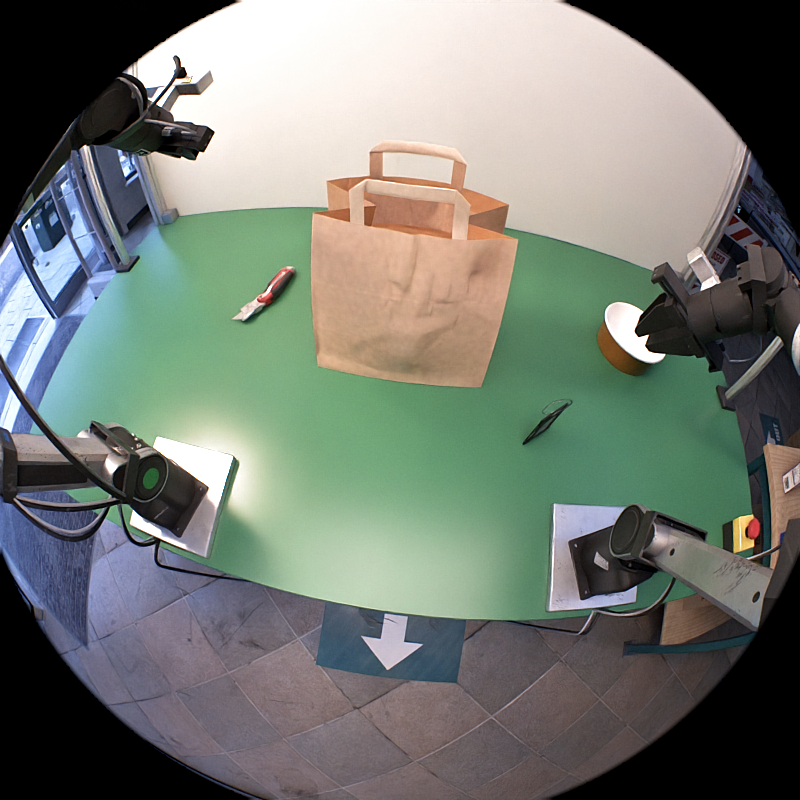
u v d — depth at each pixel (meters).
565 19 0.259
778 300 0.140
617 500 0.455
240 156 0.676
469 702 0.852
